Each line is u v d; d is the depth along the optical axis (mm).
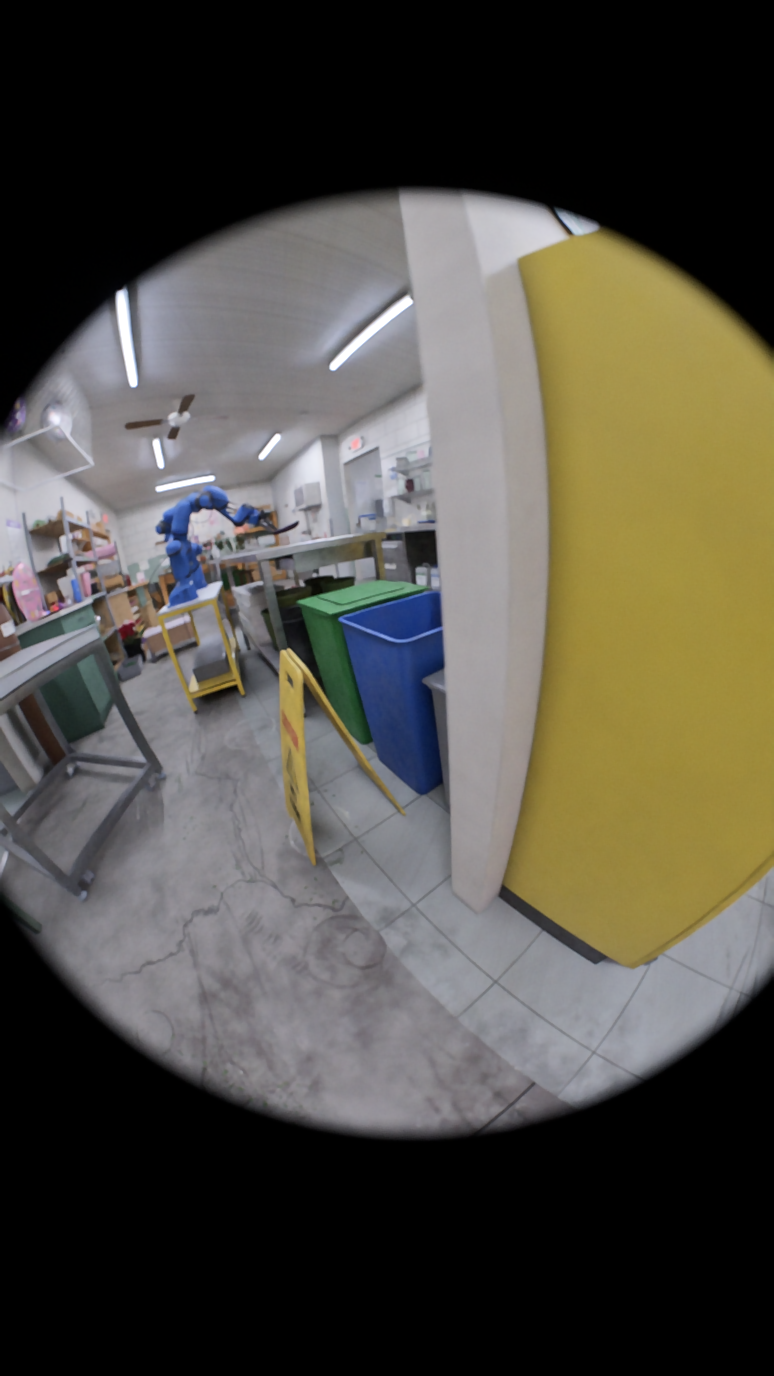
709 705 225
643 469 207
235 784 1145
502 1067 280
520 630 327
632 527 239
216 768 1235
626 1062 206
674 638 241
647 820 310
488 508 277
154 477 3692
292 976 495
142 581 3830
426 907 684
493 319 177
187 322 926
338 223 512
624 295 120
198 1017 333
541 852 498
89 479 2486
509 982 467
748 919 362
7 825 332
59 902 456
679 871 276
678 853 276
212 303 855
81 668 1403
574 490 270
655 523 220
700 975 311
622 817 342
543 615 354
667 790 281
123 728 1551
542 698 401
